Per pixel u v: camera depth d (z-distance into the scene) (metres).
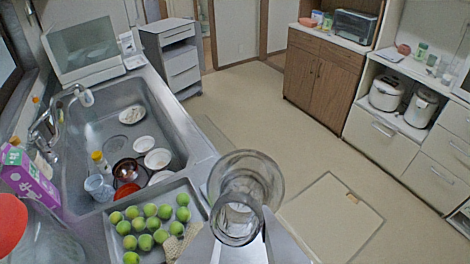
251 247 0.469
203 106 2.373
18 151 0.428
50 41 0.868
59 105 0.902
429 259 1.030
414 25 1.323
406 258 1.067
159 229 0.466
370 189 1.503
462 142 0.987
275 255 0.104
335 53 1.611
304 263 0.095
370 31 1.397
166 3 3.485
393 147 1.449
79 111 1.038
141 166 0.885
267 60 3.282
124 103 1.193
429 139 1.180
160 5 3.760
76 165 0.761
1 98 0.618
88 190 0.683
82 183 0.730
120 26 1.432
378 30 1.350
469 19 0.976
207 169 0.654
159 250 0.455
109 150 0.982
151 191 0.552
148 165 0.849
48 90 0.982
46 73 1.046
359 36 1.462
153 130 1.073
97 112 1.117
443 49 1.205
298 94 2.178
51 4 1.067
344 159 1.751
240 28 2.846
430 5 1.160
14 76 0.764
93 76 1.055
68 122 0.859
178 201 0.529
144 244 0.432
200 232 0.131
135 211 0.500
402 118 1.447
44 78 0.993
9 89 0.695
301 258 0.099
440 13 1.124
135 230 0.474
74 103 1.001
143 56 1.378
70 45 1.282
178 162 0.904
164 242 0.432
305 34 1.790
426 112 1.240
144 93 1.214
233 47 2.958
